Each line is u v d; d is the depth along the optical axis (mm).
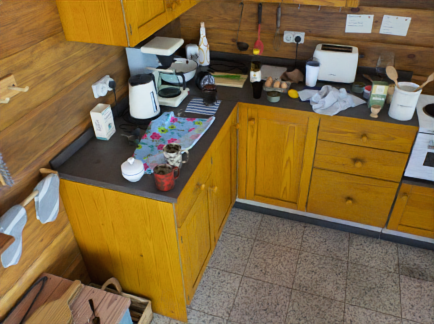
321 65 2302
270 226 2614
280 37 2442
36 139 1551
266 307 2113
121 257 1879
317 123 2091
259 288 2214
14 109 1418
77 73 1722
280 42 2520
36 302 1594
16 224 1402
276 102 2155
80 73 1744
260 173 2428
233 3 2474
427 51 2263
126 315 1623
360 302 2128
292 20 2416
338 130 2074
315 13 2347
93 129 1885
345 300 2140
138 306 2059
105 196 1640
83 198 1700
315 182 2324
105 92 1881
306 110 2072
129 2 1449
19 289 1604
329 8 2306
